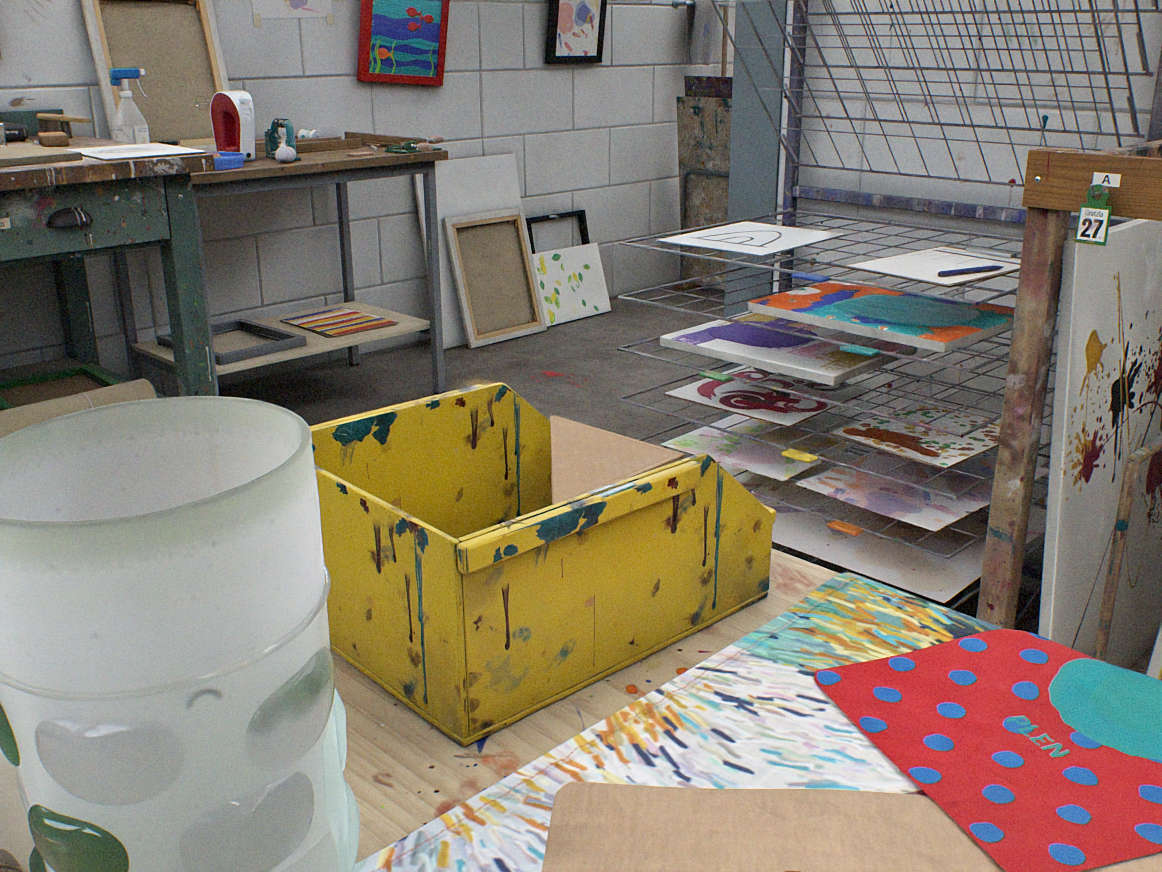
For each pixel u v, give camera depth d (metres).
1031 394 1.602
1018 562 1.705
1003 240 2.284
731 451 2.283
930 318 1.943
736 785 0.425
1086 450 1.683
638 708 0.473
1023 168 2.220
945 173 2.337
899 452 1.970
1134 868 0.376
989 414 2.395
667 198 5.255
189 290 2.787
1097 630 1.672
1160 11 1.924
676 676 0.499
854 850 0.385
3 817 0.375
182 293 2.776
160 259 3.591
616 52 4.804
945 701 0.475
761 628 0.537
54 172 2.443
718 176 5.051
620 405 3.691
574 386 3.890
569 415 3.596
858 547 2.102
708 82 4.939
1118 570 1.629
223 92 3.207
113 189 2.594
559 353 4.290
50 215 2.508
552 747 0.450
